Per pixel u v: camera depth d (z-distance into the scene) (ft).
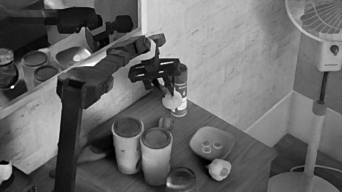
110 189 5.343
